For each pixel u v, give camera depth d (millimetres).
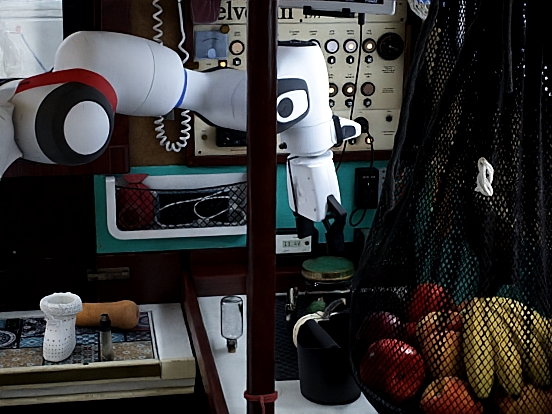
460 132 1121
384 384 1259
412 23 2122
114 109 1376
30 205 2102
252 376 1266
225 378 1788
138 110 1466
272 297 1242
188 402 2139
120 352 1973
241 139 2108
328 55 2116
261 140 1183
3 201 2090
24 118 1332
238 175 2162
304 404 1698
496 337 1239
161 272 2186
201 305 2108
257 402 1274
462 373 1269
